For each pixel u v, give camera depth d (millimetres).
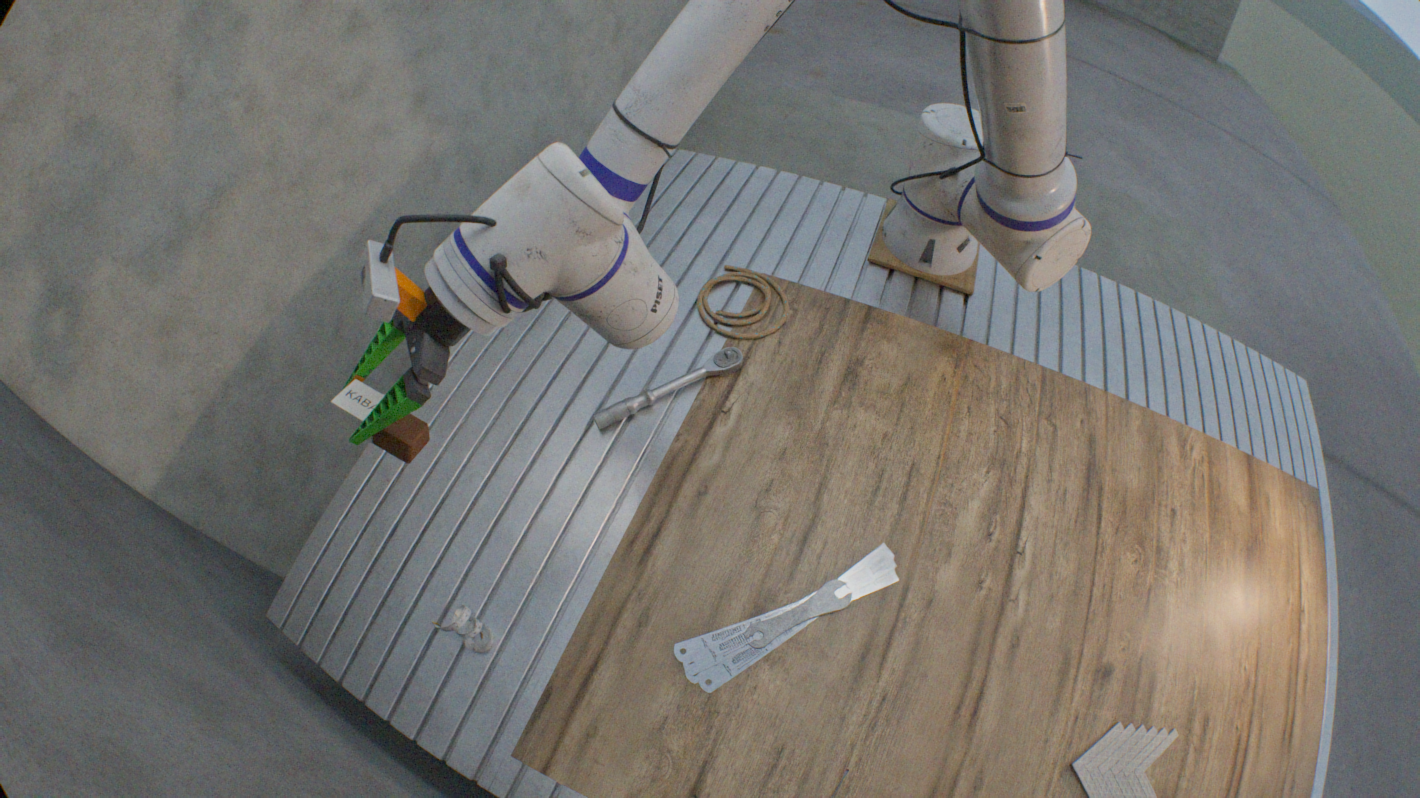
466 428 867
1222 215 2684
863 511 782
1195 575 684
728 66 514
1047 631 669
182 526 977
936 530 761
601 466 842
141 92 594
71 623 273
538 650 685
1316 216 2924
